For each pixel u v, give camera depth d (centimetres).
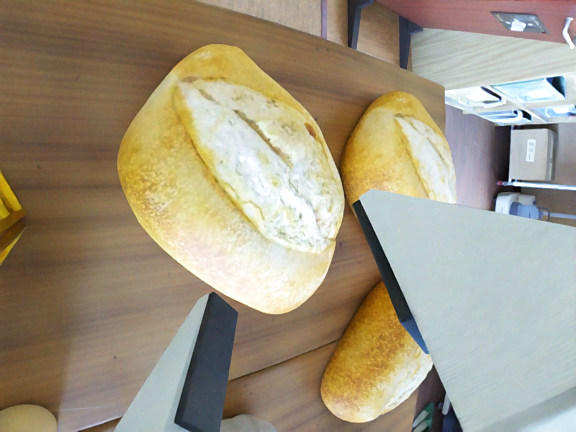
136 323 12.9
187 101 9.8
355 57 19.1
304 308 18.6
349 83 18.9
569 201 202.8
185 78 10.4
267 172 10.8
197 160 9.8
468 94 135.2
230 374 15.9
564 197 205.5
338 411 18.2
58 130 10.5
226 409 16.0
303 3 98.2
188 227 10.1
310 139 12.4
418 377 19.3
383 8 122.1
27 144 9.9
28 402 10.4
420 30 121.5
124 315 12.5
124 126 11.9
